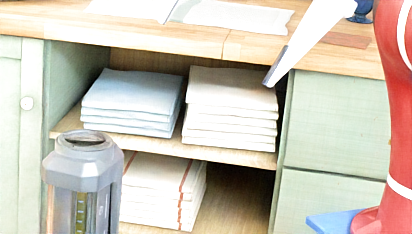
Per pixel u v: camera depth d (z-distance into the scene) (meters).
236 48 1.927
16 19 2.064
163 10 0.614
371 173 1.941
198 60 2.633
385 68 1.062
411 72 0.989
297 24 2.155
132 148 2.124
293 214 2.028
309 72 1.909
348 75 1.886
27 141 2.167
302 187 2.000
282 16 2.211
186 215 2.196
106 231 0.578
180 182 2.208
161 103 2.163
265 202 2.405
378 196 1.954
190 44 1.955
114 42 2.005
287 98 1.962
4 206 2.257
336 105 1.915
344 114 1.916
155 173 2.258
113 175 0.557
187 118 2.098
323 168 1.971
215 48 1.941
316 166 1.974
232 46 1.928
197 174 2.259
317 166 1.974
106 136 0.560
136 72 2.412
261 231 2.233
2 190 2.243
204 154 2.075
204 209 2.348
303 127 1.954
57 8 2.198
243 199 2.419
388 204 1.116
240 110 2.072
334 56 1.871
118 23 2.067
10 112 2.163
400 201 1.093
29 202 2.222
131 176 2.226
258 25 2.102
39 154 2.169
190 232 2.214
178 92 2.288
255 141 2.089
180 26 2.067
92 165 0.536
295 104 1.942
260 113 2.063
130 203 2.231
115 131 2.175
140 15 2.138
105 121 2.171
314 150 1.963
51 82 2.135
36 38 2.072
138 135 2.171
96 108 2.177
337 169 1.962
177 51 1.969
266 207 2.374
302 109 1.941
